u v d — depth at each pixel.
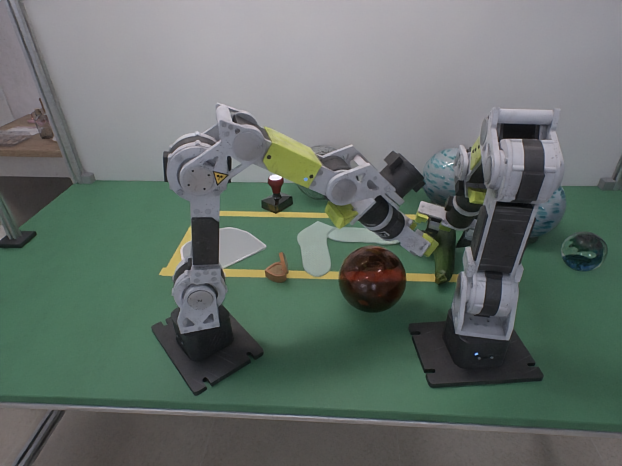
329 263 0.892
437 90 1.069
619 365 0.662
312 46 1.030
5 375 0.668
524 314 0.760
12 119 1.934
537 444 1.272
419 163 1.183
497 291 0.586
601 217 1.041
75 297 0.823
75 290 0.841
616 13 0.952
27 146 1.384
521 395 0.619
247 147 0.506
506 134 0.586
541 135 0.530
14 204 1.603
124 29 1.038
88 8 1.017
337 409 0.605
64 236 1.013
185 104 1.132
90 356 0.696
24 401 0.644
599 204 1.096
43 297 0.825
